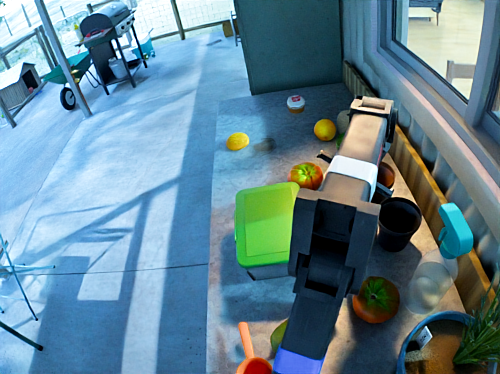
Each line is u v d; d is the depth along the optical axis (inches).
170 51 188.40
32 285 69.40
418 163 26.77
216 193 34.08
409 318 20.47
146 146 108.03
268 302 23.91
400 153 30.57
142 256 72.45
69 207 90.88
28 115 166.91
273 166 35.77
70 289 67.44
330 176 13.14
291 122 41.73
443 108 23.15
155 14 323.86
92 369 51.69
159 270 68.77
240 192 28.18
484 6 15.11
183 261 69.74
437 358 14.10
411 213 24.63
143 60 167.17
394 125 17.26
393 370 17.91
